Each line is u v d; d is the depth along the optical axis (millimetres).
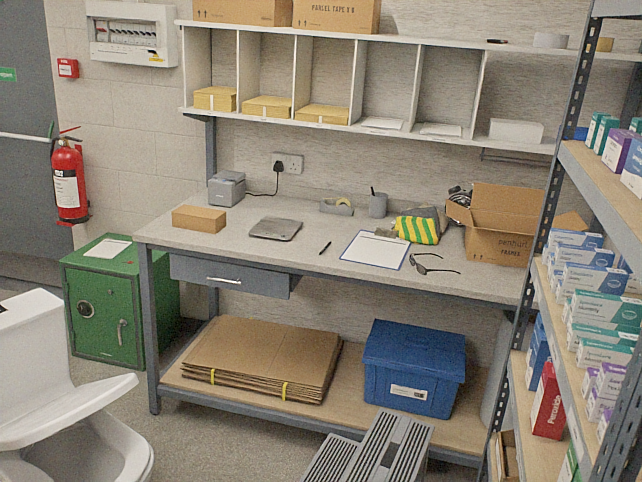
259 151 2604
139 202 2877
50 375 1989
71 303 2696
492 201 2182
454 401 2415
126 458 1761
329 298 2808
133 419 2433
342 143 2489
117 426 1889
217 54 2416
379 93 2306
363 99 2332
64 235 3304
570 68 2151
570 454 1072
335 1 1990
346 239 2169
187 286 3002
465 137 2084
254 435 2391
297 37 2071
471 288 1841
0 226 3402
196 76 2325
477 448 2157
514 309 1852
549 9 2094
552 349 1152
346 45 2267
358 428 2238
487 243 2016
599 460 776
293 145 2551
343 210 2418
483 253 2034
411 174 2464
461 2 2159
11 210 3333
